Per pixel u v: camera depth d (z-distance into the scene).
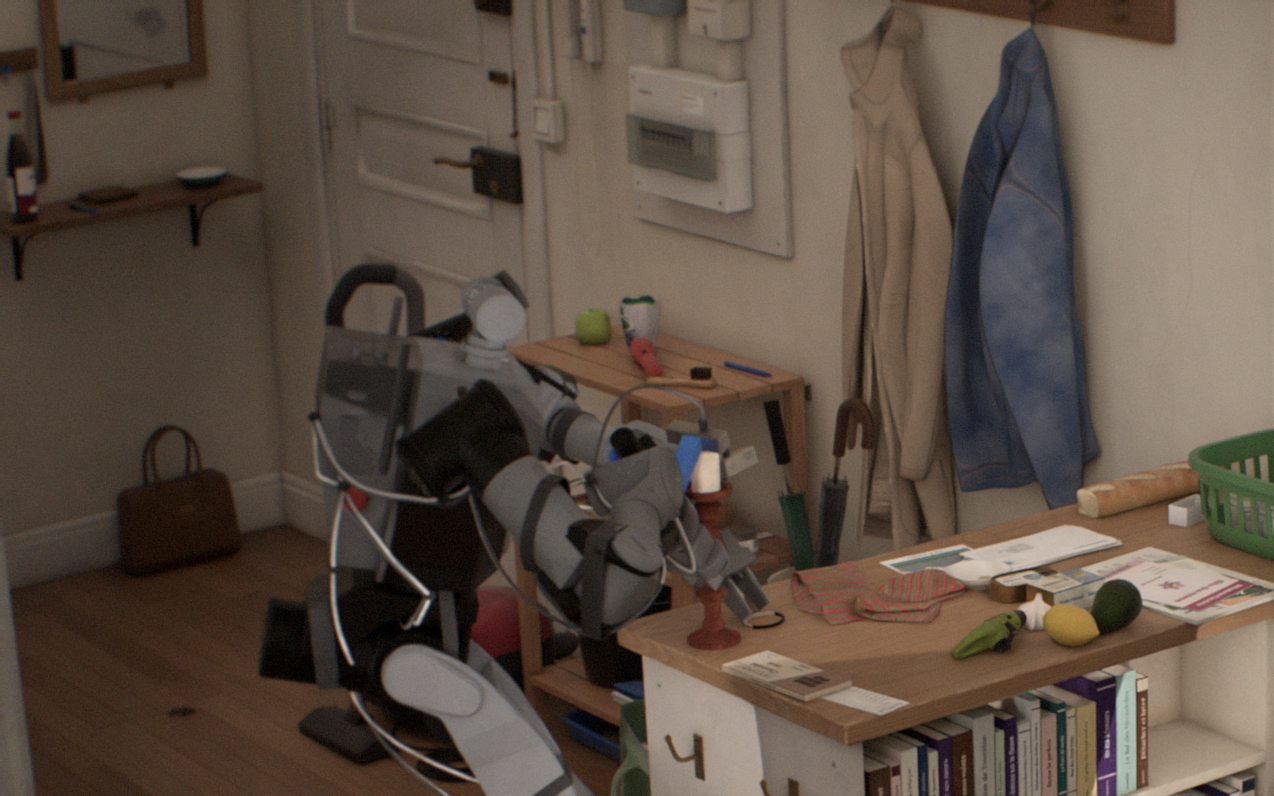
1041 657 4.630
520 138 6.870
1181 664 5.069
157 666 7.207
